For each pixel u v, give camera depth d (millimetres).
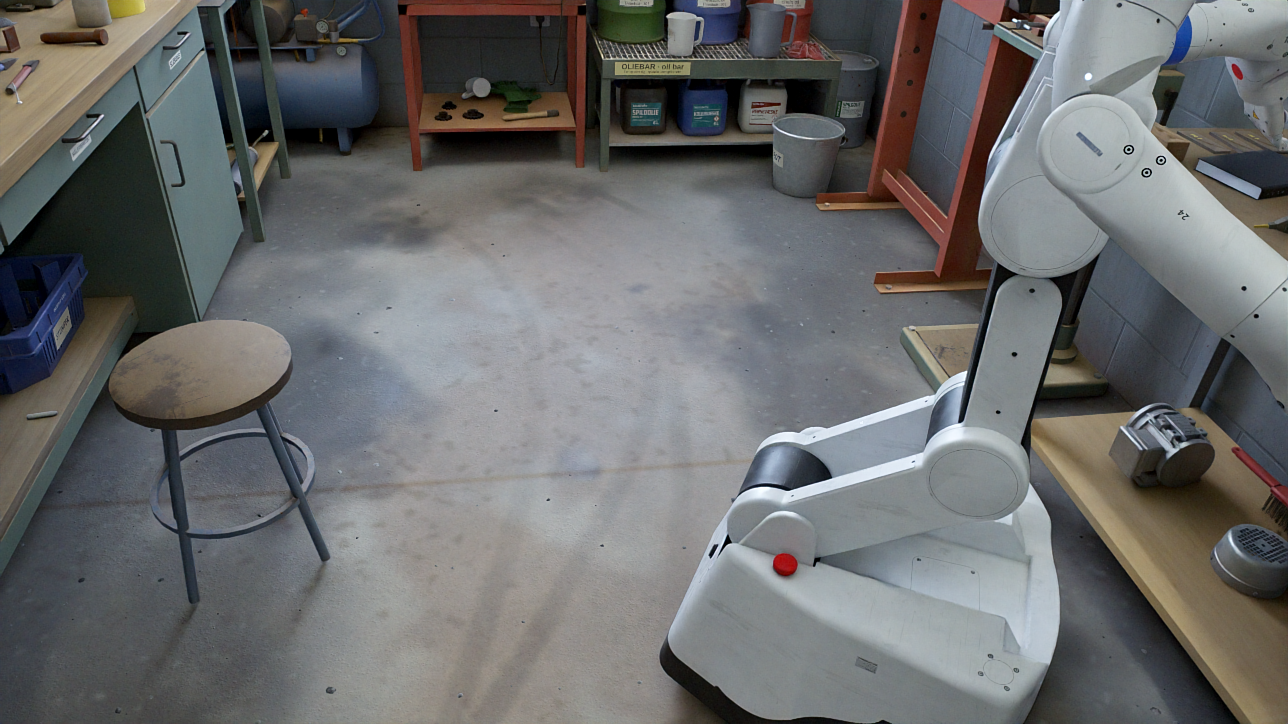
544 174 3700
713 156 3951
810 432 1650
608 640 1807
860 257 3231
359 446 2254
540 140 4009
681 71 3559
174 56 2374
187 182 2446
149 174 2236
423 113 3731
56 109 1624
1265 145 1772
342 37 3808
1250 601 1719
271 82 3335
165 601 1823
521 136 4038
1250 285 717
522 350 2640
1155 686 1767
